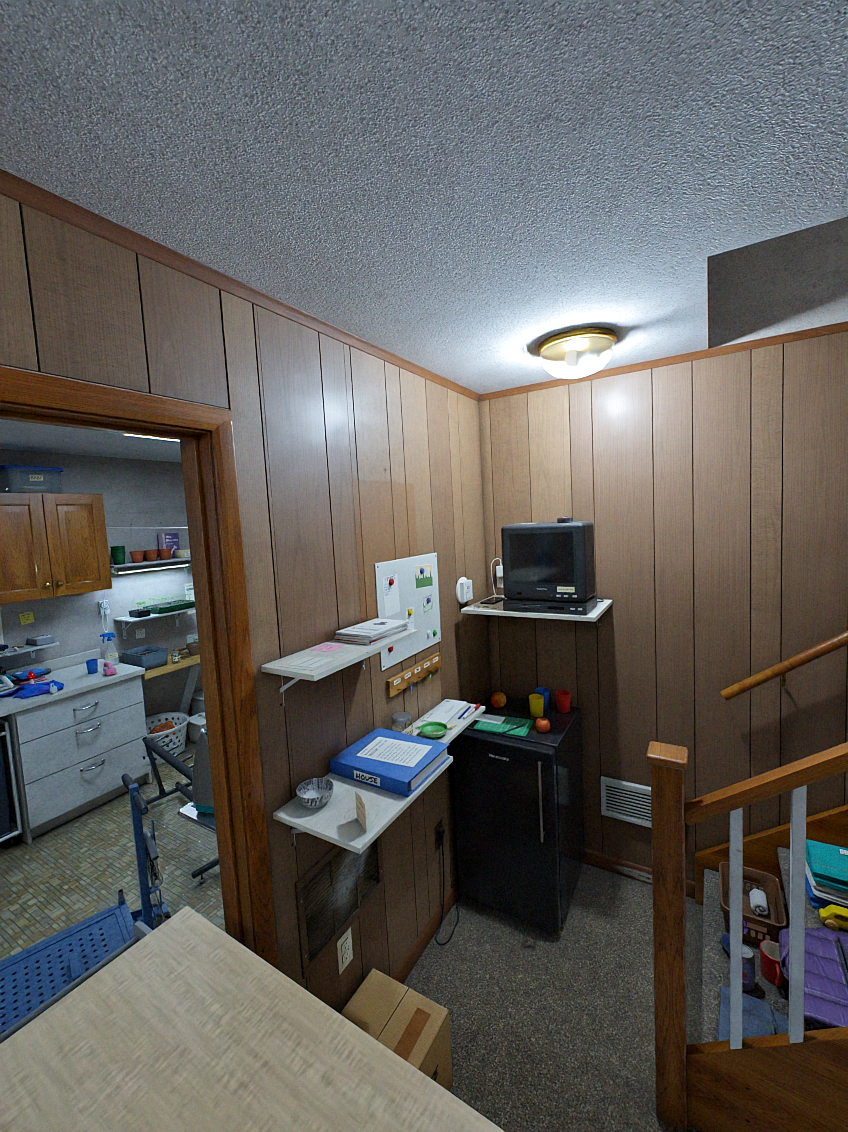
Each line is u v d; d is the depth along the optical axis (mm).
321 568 1496
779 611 1930
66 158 790
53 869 2627
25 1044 838
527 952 1974
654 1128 1394
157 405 1041
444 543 2189
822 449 1811
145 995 915
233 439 1206
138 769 3382
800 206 1030
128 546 3932
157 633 4135
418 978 1888
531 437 2388
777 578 1922
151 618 3820
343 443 1588
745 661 2007
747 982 1574
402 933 1880
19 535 3052
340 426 1576
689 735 2146
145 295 1032
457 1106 716
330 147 798
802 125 806
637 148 838
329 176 864
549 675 2460
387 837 1795
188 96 690
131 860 2665
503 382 2281
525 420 2395
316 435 1479
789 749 1957
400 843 1870
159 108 706
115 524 3846
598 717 2350
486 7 591
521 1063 1577
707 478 2014
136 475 3989
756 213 1047
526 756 1998
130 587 3944
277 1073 773
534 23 614
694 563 2070
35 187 847
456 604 2290
